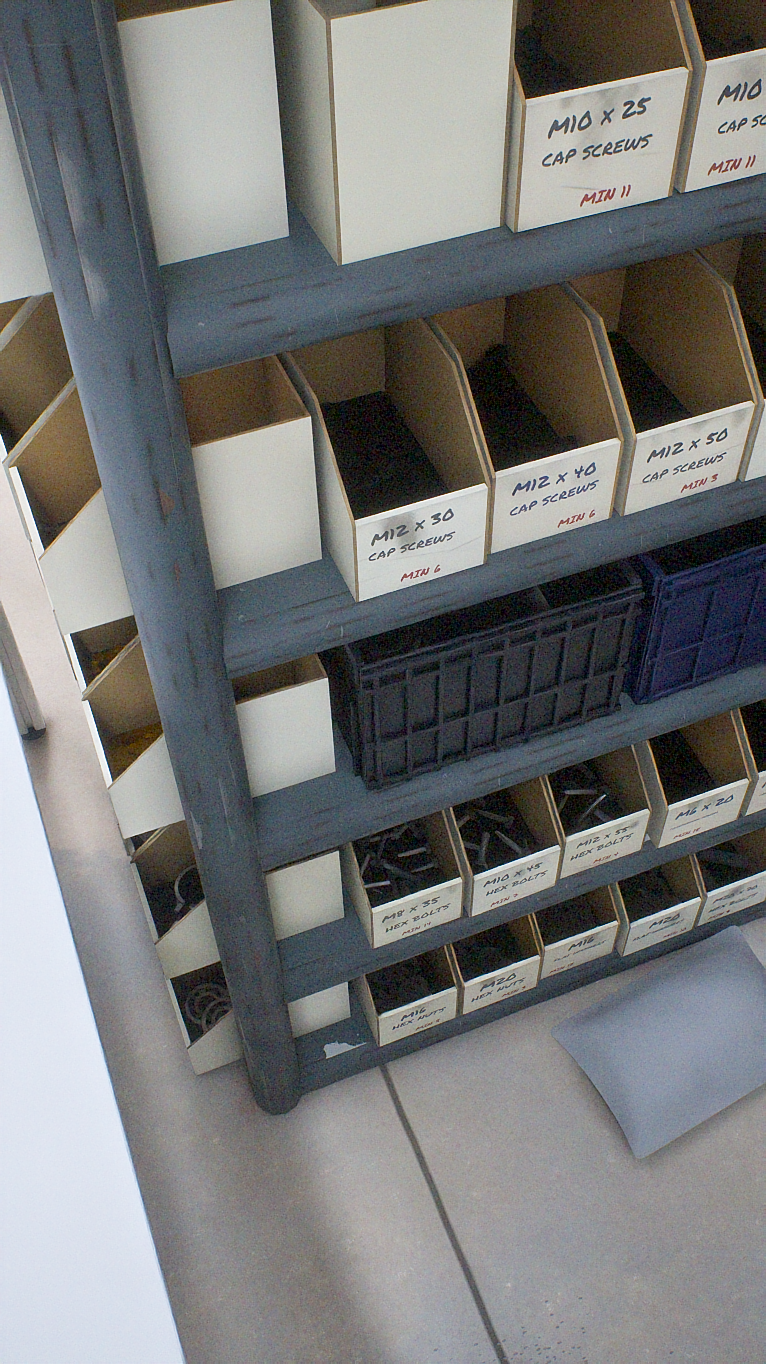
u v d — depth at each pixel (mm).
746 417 1056
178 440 833
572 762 1328
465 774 1290
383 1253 1594
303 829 1252
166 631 952
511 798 1596
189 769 1093
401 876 1500
